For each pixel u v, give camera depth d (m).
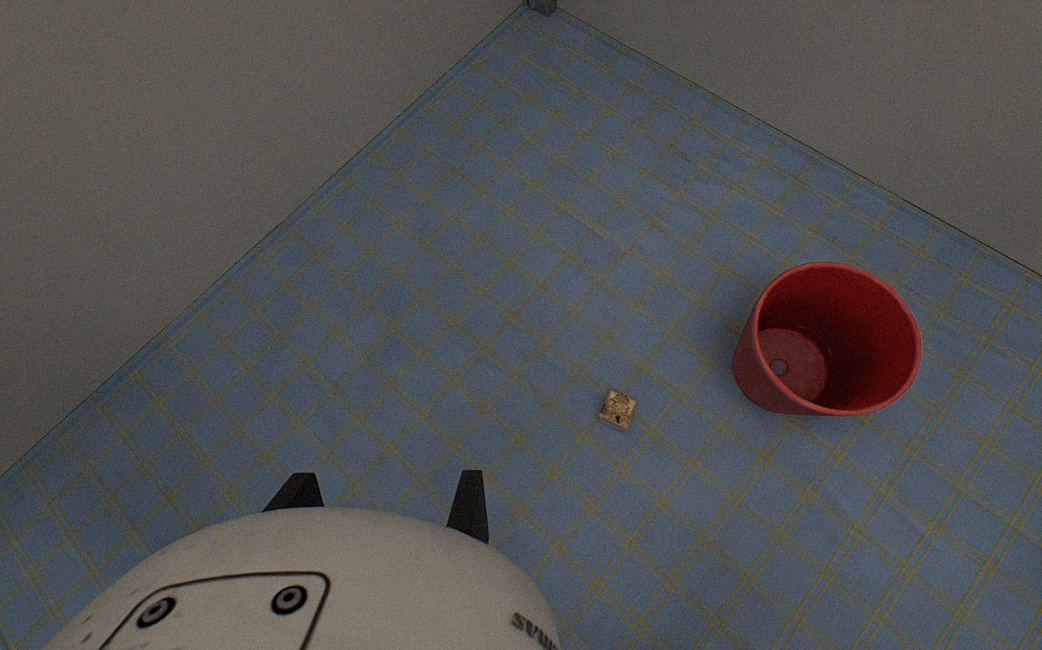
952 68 0.338
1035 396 0.376
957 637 0.332
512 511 0.386
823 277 0.337
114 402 0.450
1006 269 0.411
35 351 0.392
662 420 0.397
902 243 0.427
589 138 0.495
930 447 0.372
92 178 0.347
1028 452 0.364
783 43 0.407
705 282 0.433
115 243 0.386
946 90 0.351
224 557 0.060
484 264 0.460
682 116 0.493
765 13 0.398
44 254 0.354
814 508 0.366
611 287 0.440
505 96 0.523
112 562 0.403
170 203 0.400
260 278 0.478
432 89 0.536
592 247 0.455
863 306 0.339
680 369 0.410
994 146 0.357
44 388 0.416
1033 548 0.344
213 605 0.053
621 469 0.388
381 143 0.519
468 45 0.541
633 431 0.397
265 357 0.450
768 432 0.387
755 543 0.362
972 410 0.377
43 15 0.278
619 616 0.355
